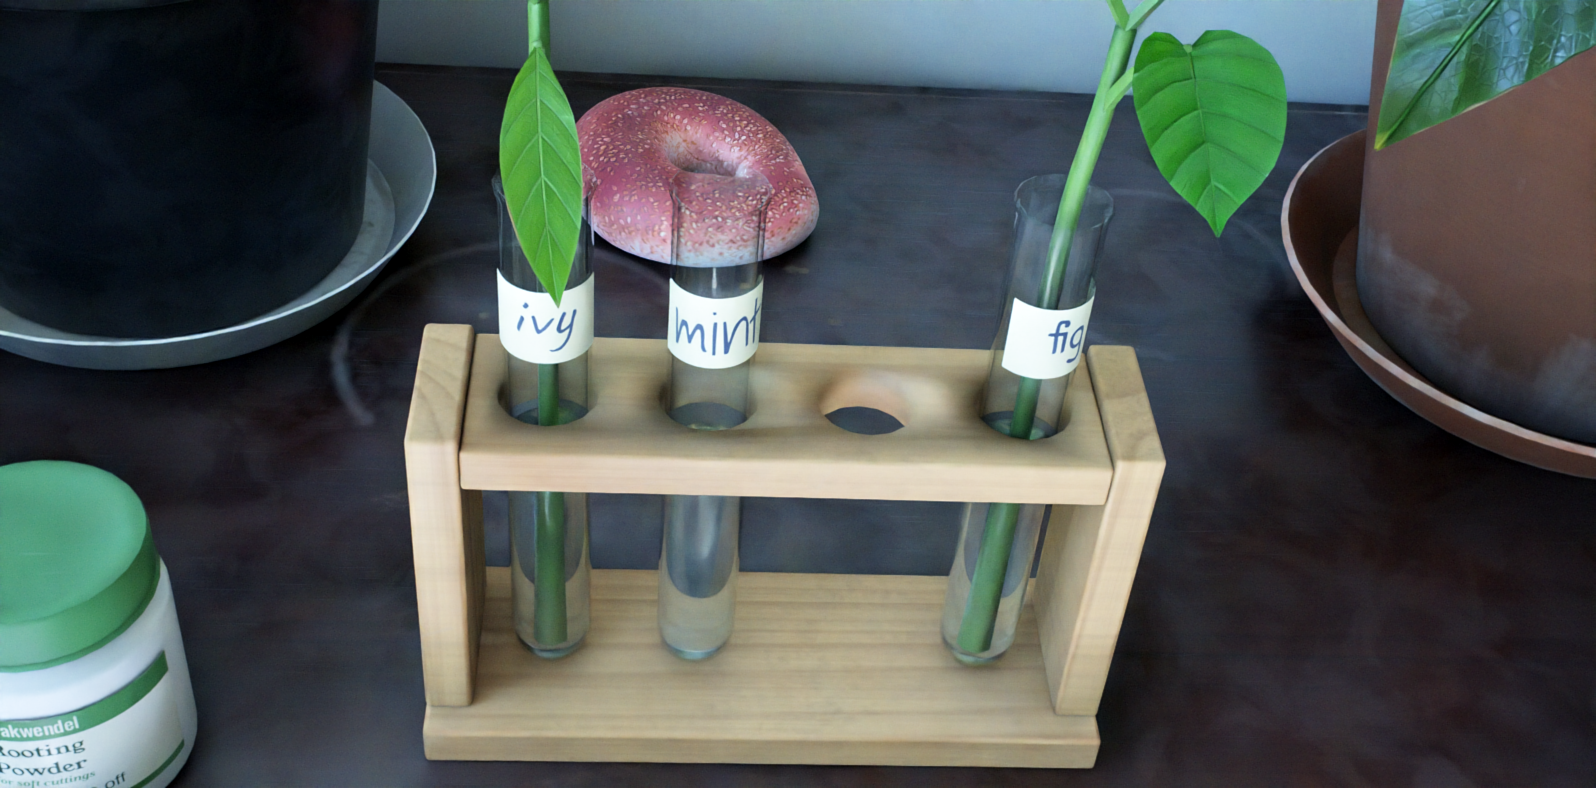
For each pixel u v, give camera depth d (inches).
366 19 22.88
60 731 17.09
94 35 20.03
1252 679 20.80
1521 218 21.98
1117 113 29.73
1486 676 21.12
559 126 13.31
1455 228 22.88
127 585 16.87
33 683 16.74
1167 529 22.52
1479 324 23.45
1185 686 20.64
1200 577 21.95
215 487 21.81
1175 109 13.15
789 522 22.11
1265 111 13.20
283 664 19.89
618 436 17.05
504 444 16.85
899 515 22.34
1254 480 23.32
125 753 17.72
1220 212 13.21
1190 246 27.08
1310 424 24.23
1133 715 20.26
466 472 16.88
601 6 29.50
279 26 21.15
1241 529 22.63
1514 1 15.63
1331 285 26.19
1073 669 19.05
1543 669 21.27
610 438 17.02
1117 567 18.09
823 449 17.13
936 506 22.51
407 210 25.57
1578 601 22.15
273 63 21.42
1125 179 28.29
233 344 23.09
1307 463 23.65
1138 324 25.57
